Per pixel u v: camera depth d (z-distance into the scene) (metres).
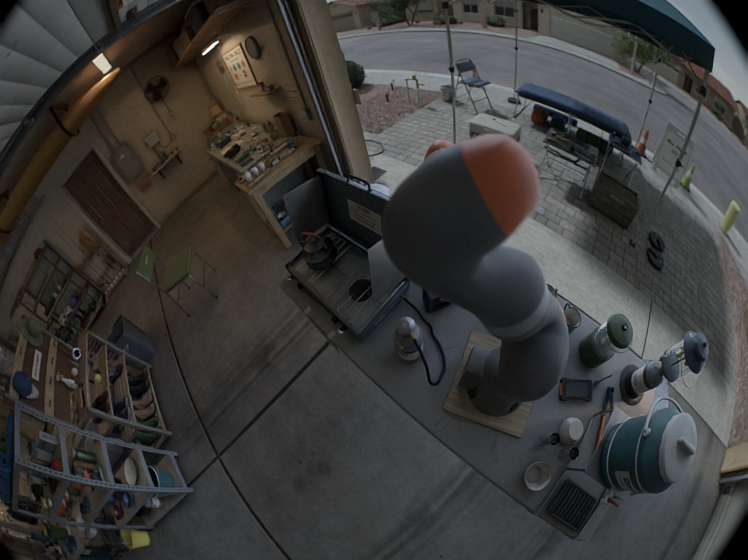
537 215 2.023
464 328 0.941
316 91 1.574
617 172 2.083
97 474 0.704
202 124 3.396
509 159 0.217
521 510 0.956
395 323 1.020
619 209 1.638
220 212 3.251
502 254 0.344
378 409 1.528
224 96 2.923
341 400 1.609
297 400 1.665
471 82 2.965
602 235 1.736
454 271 0.295
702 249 1.166
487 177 0.223
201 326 2.222
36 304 1.739
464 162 0.233
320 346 1.851
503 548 0.846
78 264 2.583
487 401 0.702
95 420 1.067
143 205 3.284
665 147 1.588
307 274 1.182
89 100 1.110
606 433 0.470
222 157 2.454
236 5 1.015
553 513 0.475
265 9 1.150
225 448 1.549
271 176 1.923
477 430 0.736
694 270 1.147
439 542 0.983
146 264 1.839
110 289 3.183
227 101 2.989
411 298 1.062
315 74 1.491
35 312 1.898
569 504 0.470
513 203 0.227
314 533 1.138
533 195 0.229
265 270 2.392
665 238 1.462
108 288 3.149
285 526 1.180
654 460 0.225
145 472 1.069
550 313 0.374
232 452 1.520
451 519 1.053
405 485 1.235
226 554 1.044
